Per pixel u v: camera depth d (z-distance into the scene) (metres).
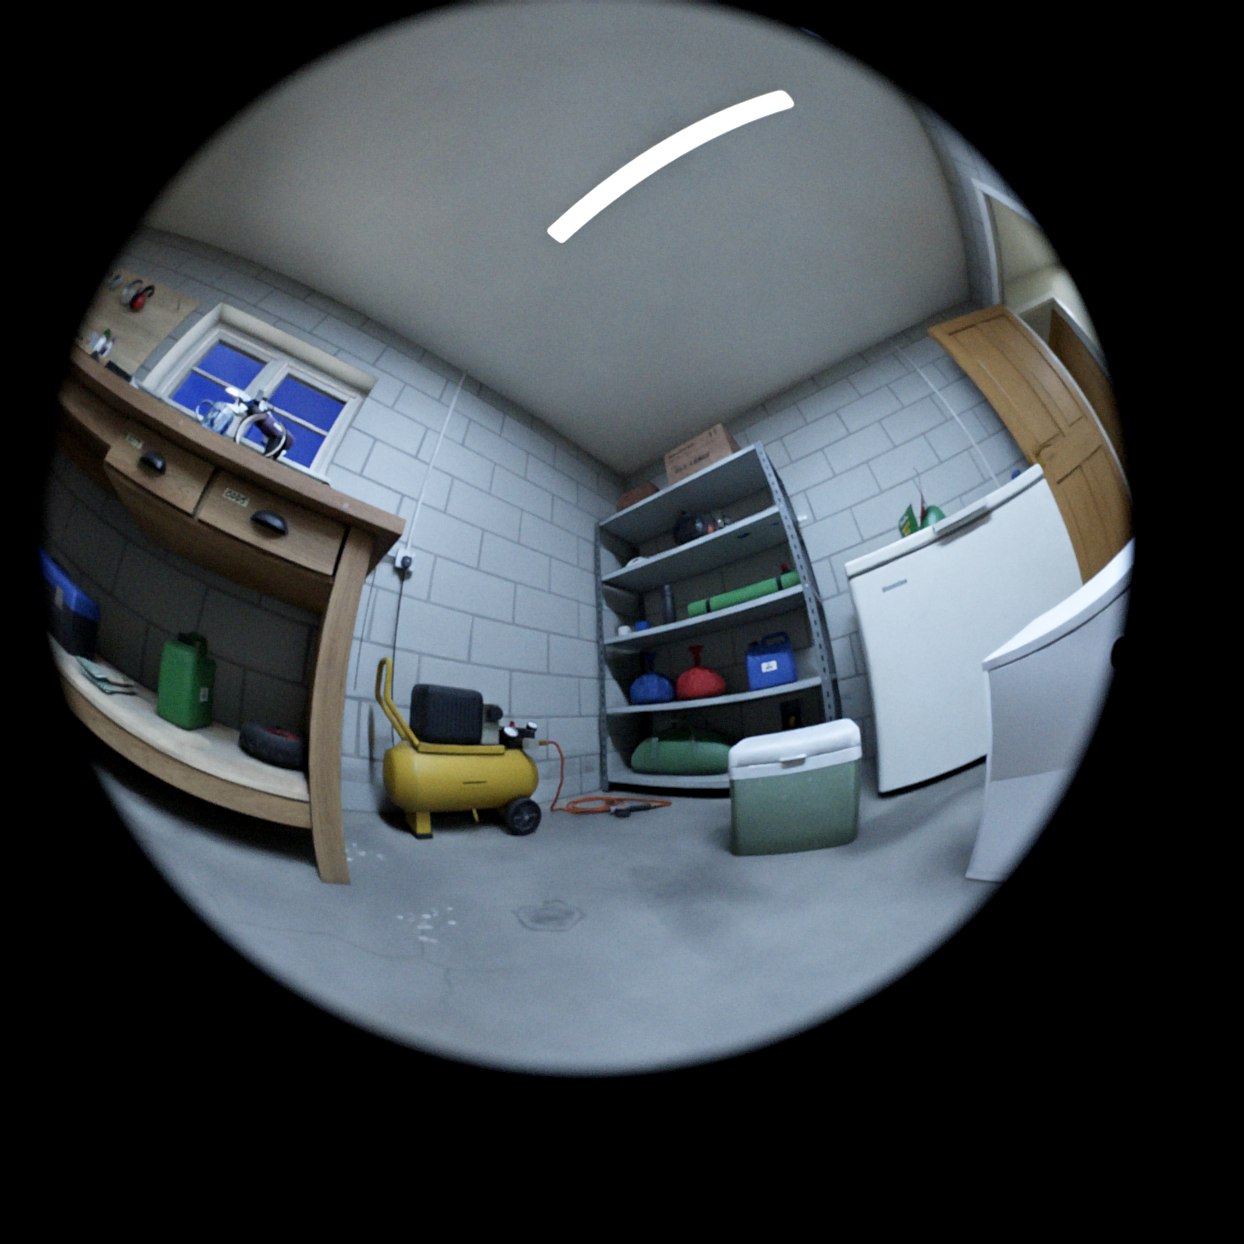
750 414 2.236
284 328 1.045
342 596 0.607
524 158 0.848
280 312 1.025
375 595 1.146
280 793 0.323
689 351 1.864
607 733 1.728
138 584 0.368
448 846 0.653
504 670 1.449
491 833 0.818
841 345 1.636
